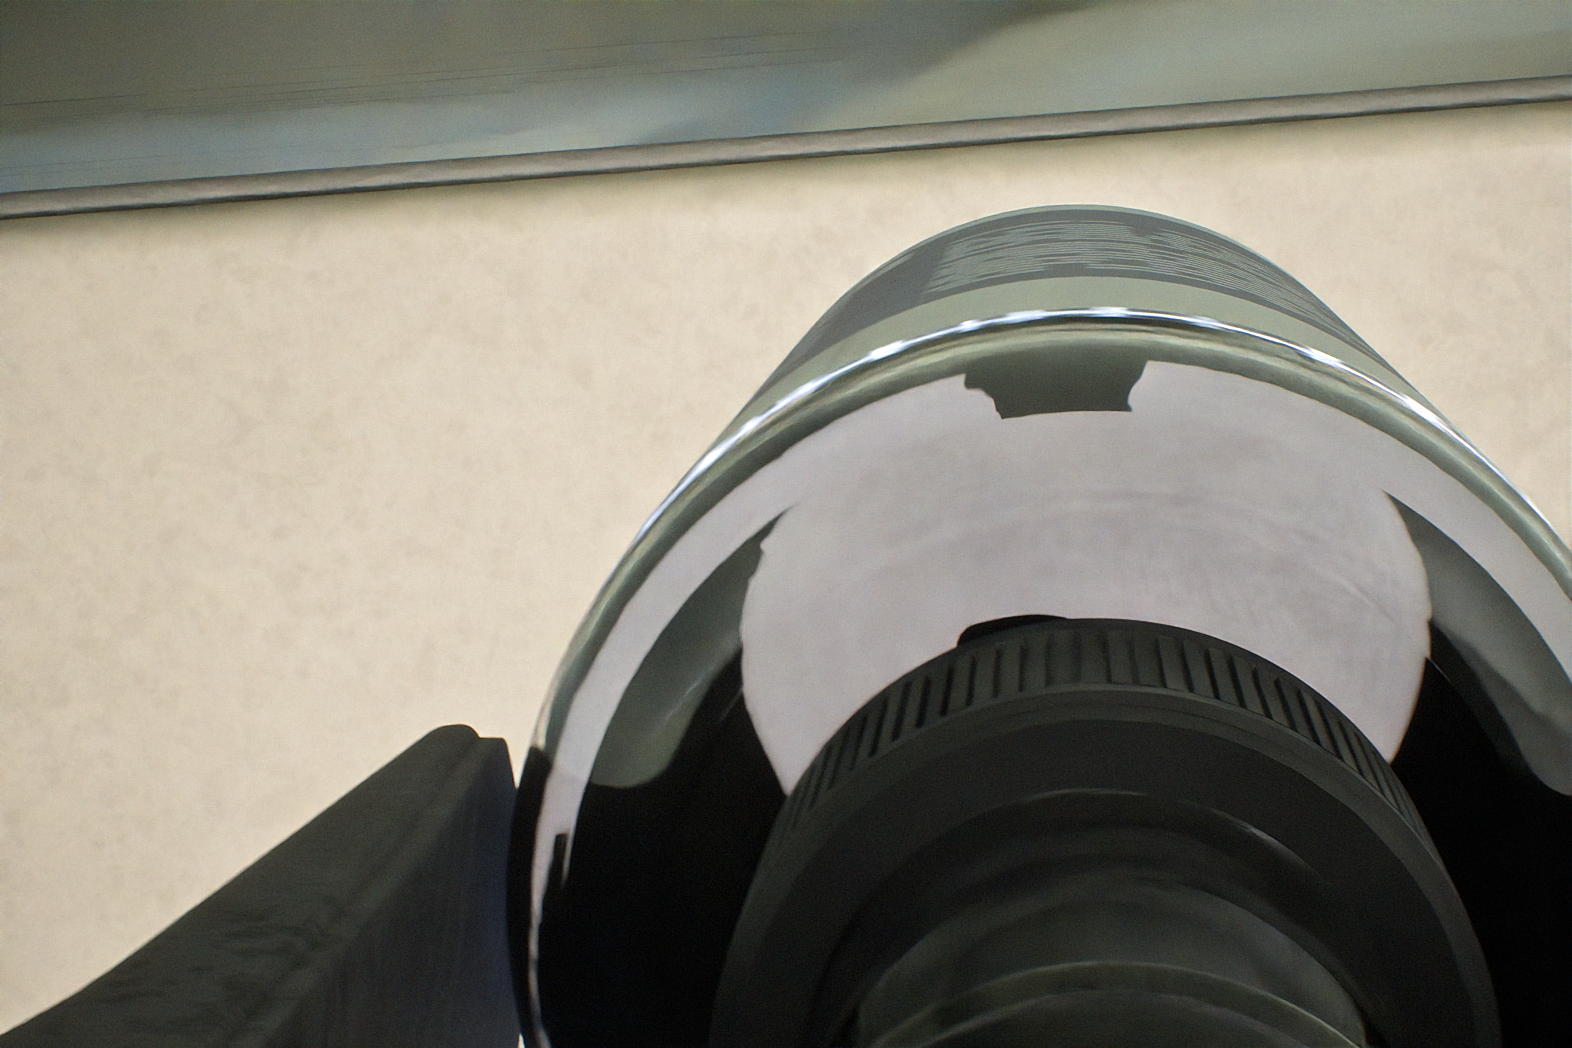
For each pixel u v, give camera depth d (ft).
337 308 1.222
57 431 1.212
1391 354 1.265
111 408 1.214
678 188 1.237
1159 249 0.650
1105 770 0.395
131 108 2.171
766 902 0.400
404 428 1.226
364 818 0.439
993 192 1.247
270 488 1.221
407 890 0.423
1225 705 0.397
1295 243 1.260
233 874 1.225
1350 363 0.495
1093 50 2.344
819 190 1.240
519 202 1.230
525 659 1.234
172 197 1.228
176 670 1.220
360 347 1.223
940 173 1.246
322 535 1.224
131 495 1.216
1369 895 0.395
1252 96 3.045
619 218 1.232
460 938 0.456
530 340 1.230
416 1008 0.431
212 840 1.224
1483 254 1.268
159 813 1.221
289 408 1.221
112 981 0.377
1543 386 1.272
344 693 1.227
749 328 1.238
